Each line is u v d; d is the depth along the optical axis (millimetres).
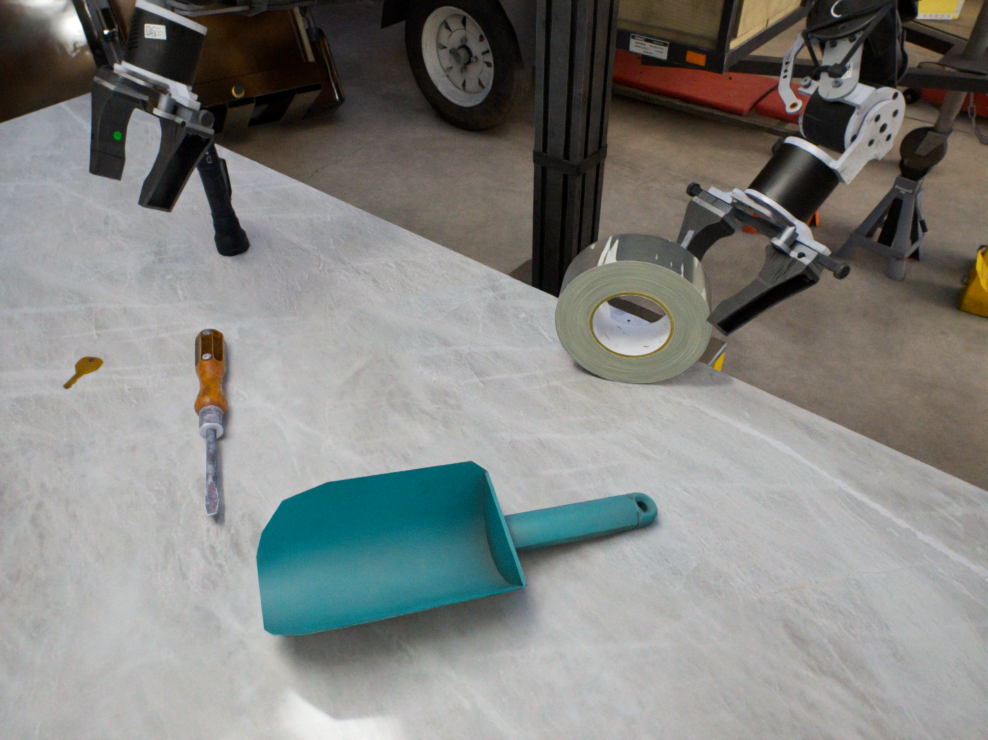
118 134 677
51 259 836
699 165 2468
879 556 534
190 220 894
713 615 502
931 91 2747
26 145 1053
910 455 1524
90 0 3235
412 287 786
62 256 840
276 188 950
